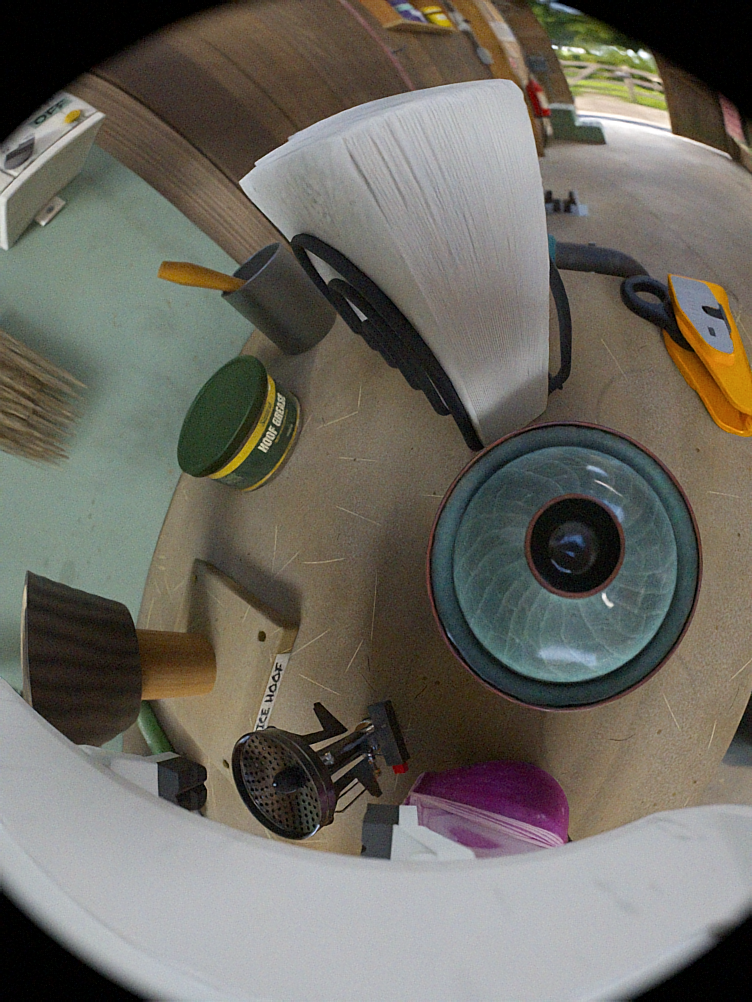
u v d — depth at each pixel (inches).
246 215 11.34
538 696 3.51
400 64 9.92
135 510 11.76
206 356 12.65
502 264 2.91
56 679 3.16
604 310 6.67
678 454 5.20
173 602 11.35
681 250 33.75
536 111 43.29
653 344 5.86
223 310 12.43
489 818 3.39
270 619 7.91
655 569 3.00
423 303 3.16
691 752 3.45
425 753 6.00
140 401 10.69
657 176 37.55
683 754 3.53
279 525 9.53
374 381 9.41
